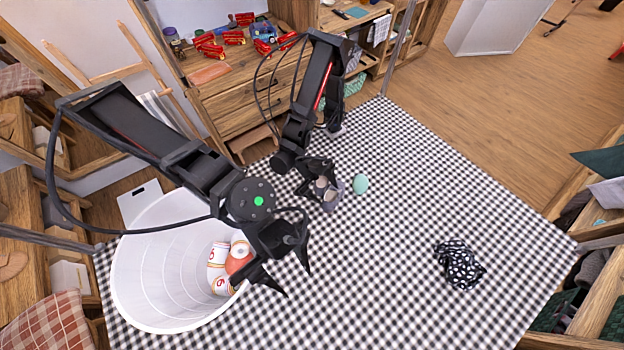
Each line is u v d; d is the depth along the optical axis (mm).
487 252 688
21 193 1163
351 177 826
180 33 1318
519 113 2151
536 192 1707
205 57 1242
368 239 707
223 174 337
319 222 735
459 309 609
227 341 570
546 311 869
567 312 815
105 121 350
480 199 782
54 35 1029
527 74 2470
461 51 2607
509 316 602
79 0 1002
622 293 739
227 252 645
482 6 2201
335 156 875
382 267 664
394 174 833
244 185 290
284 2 1327
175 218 521
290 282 642
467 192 796
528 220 743
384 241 704
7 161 1247
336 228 725
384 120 978
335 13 1642
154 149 331
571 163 1849
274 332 580
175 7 1221
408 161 865
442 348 565
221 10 1362
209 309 468
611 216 1183
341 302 616
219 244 631
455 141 1965
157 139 339
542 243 704
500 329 586
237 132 1415
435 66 2537
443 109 2174
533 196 1689
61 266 1159
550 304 886
